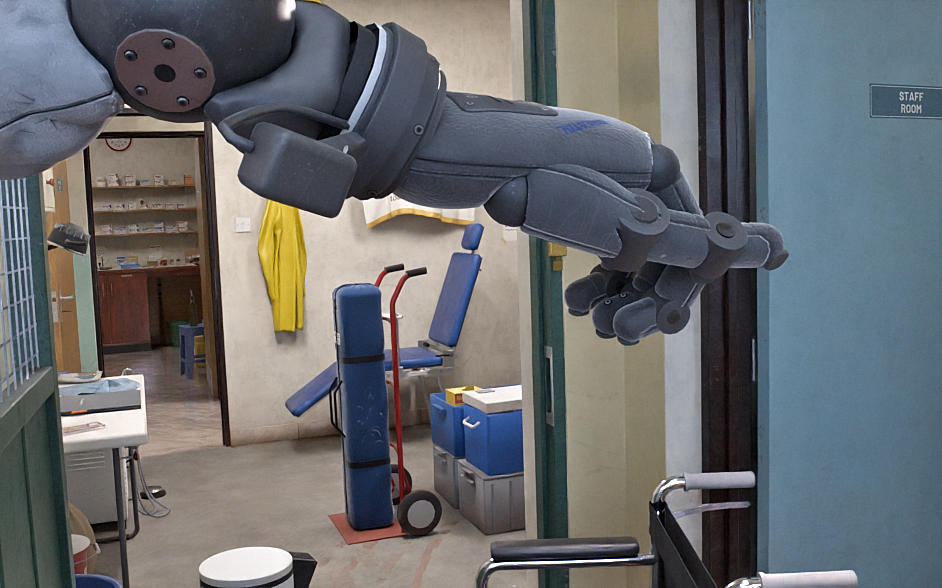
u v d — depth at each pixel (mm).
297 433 5698
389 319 3967
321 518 4183
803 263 1917
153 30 266
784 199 1884
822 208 1927
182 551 3809
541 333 2021
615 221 326
